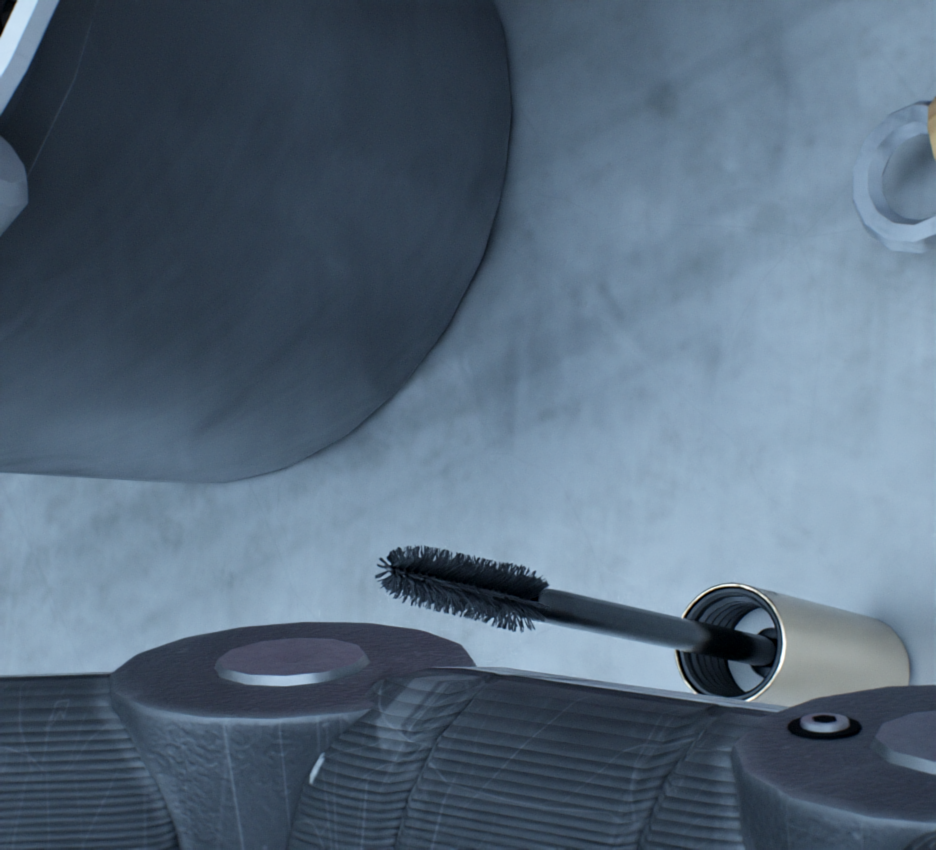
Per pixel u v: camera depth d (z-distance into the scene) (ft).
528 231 1.299
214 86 1.055
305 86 1.115
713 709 0.407
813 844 0.355
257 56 1.077
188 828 0.428
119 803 0.428
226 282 1.126
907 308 1.169
